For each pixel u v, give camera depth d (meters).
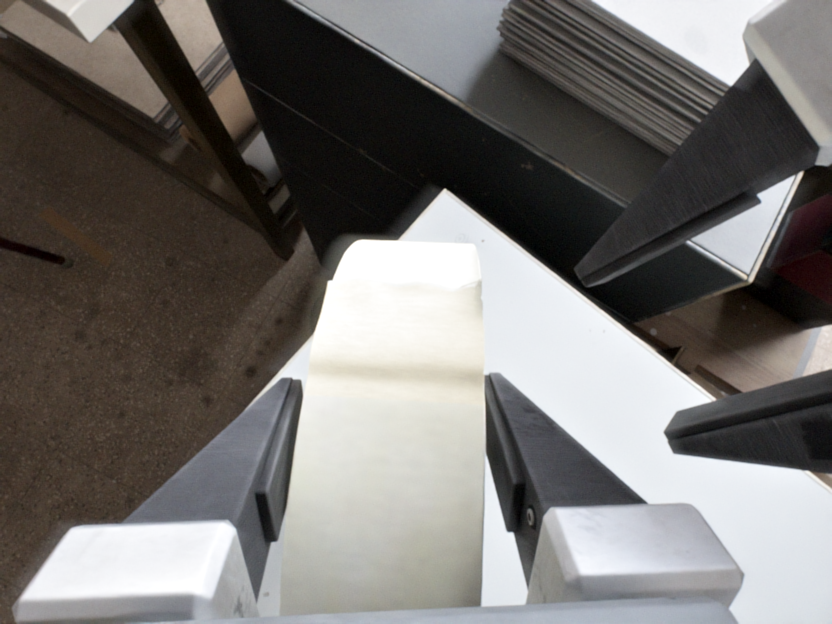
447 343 0.090
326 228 0.758
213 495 0.066
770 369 0.763
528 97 0.310
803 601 0.249
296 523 0.079
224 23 0.387
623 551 0.055
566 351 0.272
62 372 0.969
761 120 0.065
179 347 0.997
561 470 0.071
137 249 1.040
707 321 0.775
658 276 0.341
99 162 1.082
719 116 0.069
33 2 0.315
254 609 0.066
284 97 0.440
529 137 0.303
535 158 0.306
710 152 0.070
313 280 1.052
